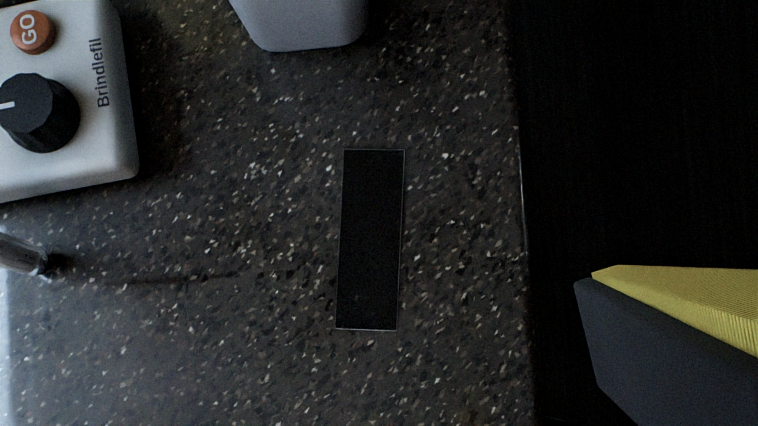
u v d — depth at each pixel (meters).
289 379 0.261
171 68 0.272
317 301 0.261
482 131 0.260
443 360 0.256
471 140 0.260
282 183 0.265
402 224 0.261
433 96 0.263
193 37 0.272
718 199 1.132
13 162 0.252
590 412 1.128
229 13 0.271
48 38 0.250
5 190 0.256
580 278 1.143
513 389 0.253
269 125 0.267
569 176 1.155
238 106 0.269
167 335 0.266
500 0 0.263
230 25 0.271
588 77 1.162
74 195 0.272
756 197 1.127
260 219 0.265
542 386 1.137
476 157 0.260
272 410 0.260
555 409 1.133
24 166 0.251
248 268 0.264
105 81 0.250
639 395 0.052
